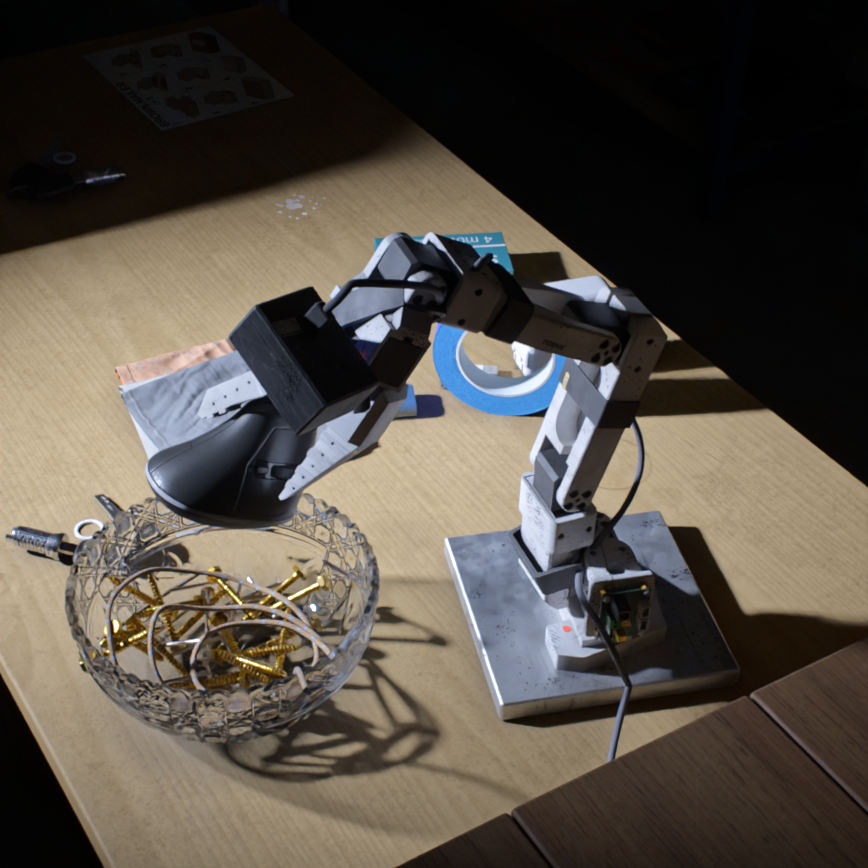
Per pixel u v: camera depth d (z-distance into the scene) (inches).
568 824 32.75
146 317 55.90
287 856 38.55
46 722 41.59
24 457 49.81
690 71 126.24
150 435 49.88
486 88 135.33
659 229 118.42
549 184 123.16
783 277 113.75
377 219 61.47
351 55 139.41
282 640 42.56
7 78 69.42
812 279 113.63
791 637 44.69
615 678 42.38
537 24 134.27
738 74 112.54
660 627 43.08
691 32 133.10
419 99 133.46
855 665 36.44
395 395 35.74
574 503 40.43
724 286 112.67
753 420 52.30
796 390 103.38
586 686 42.13
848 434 99.97
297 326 32.65
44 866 73.64
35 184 61.48
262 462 37.24
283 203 62.18
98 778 40.22
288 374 32.32
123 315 55.95
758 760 34.20
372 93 69.55
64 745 41.01
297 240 60.12
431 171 64.45
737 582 46.34
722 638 43.65
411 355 34.99
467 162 125.48
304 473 36.68
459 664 43.51
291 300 32.97
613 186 123.16
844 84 126.87
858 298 111.88
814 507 49.02
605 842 32.43
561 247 60.26
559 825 32.72
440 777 40.50
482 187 63.58
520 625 43.79
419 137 66.62
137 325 55.51
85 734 41.30
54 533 46.05
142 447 50.35
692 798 33.36
